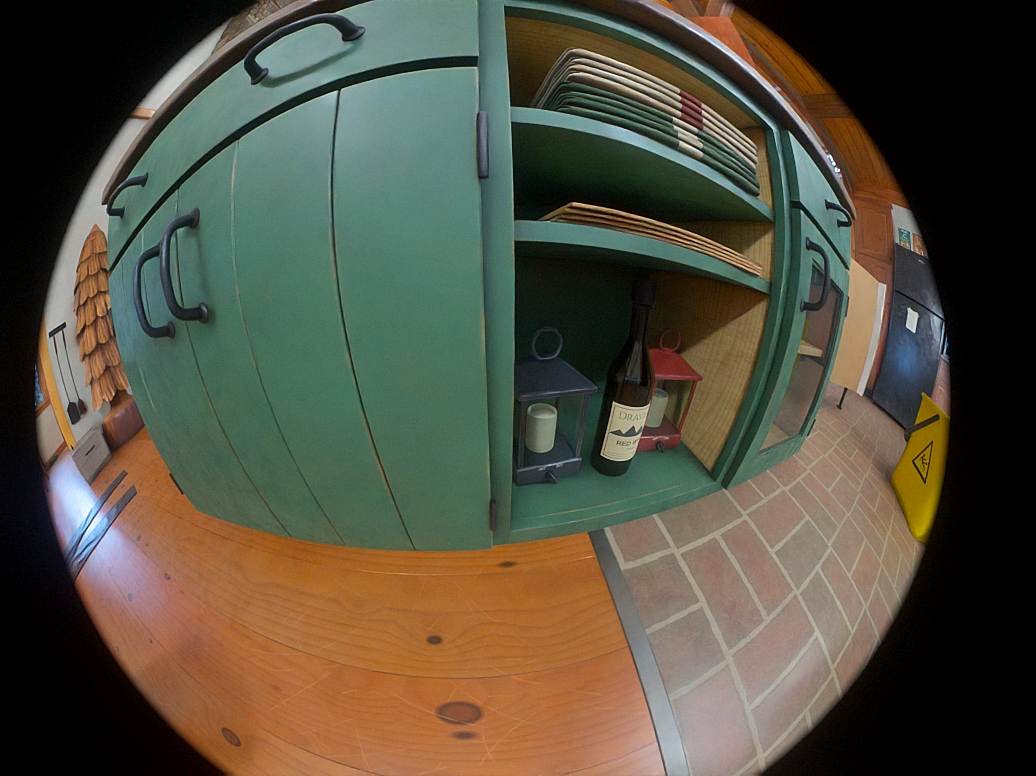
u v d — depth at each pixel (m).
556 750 0.102
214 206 0.093
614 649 0.220
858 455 0.306
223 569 0.250
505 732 0.133
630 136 0.137
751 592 0.212
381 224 0.137
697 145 0.125
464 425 0.214
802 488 0.344
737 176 0.134
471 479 0.243
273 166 0.096
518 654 0.234
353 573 0.330
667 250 0.192
